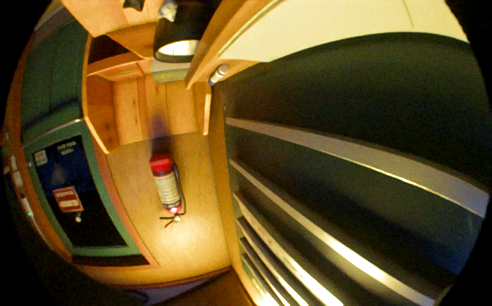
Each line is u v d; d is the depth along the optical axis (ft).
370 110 0.321
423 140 0.190
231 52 0.475
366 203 0.363
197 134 2.505
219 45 0.343
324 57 0.407
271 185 0.817
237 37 0.360
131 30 0.823
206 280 3.475
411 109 0.209
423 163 0.169
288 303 0.773
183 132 2.346
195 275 3.237
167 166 2.045
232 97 1.166
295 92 0.574
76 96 1.424
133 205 2.199
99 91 1.203
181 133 2.340
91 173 1.878
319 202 0.555
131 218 2.209
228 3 0.212
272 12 0.221
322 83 0.448
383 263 0.246
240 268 2.658
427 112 0.167
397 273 0.182
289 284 0.737
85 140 1.703
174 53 1.031
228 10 0.218
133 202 2.192
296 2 0.177
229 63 0.727
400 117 0.243
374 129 0.321
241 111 1.064
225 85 1.262
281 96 0.657
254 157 1.011
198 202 2.802
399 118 0.246
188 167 2.563
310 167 0.579
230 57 0.534
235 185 1.493
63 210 1.431
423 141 0.190
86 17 0.315
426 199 0.178
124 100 1.767
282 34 0.329
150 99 1.971
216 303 2.723
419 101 0.182
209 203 2.917
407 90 0.206
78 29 0.872
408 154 0.224
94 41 0.790
